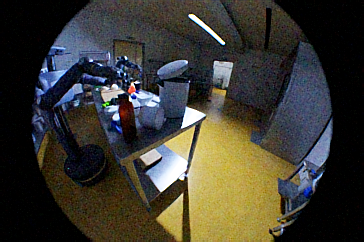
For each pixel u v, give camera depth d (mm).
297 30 1213
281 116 1398
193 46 5522
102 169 886
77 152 799
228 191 1010
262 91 4546
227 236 567
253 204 831
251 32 2516
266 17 1373
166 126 566
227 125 2560
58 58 1485
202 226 669
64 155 982
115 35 2474
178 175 942
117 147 370
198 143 1793
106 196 764
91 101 2833
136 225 608
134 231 556
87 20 1570
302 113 1110
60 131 591
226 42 4345
